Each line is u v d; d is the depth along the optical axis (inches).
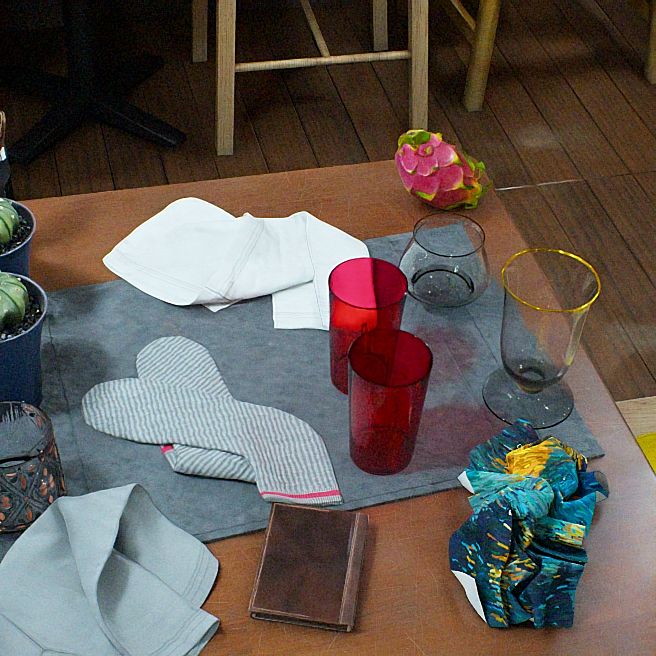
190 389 52.15
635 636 45.14
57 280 57.44
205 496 48.65
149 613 44.46
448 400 52.82
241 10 134.25
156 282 57.23
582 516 47.05
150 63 123.83
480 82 121.29
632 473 50.59
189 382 52.69
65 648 43.07
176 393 51.95
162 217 60.63
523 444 50.51
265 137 118.32
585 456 50.90
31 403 50.83
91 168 113.80
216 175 113.82
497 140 119.48
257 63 111.79
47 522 45.90
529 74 127.98
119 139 117.14
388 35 132.28
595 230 110.34
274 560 46.12
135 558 45.83
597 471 48.18
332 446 50.73
